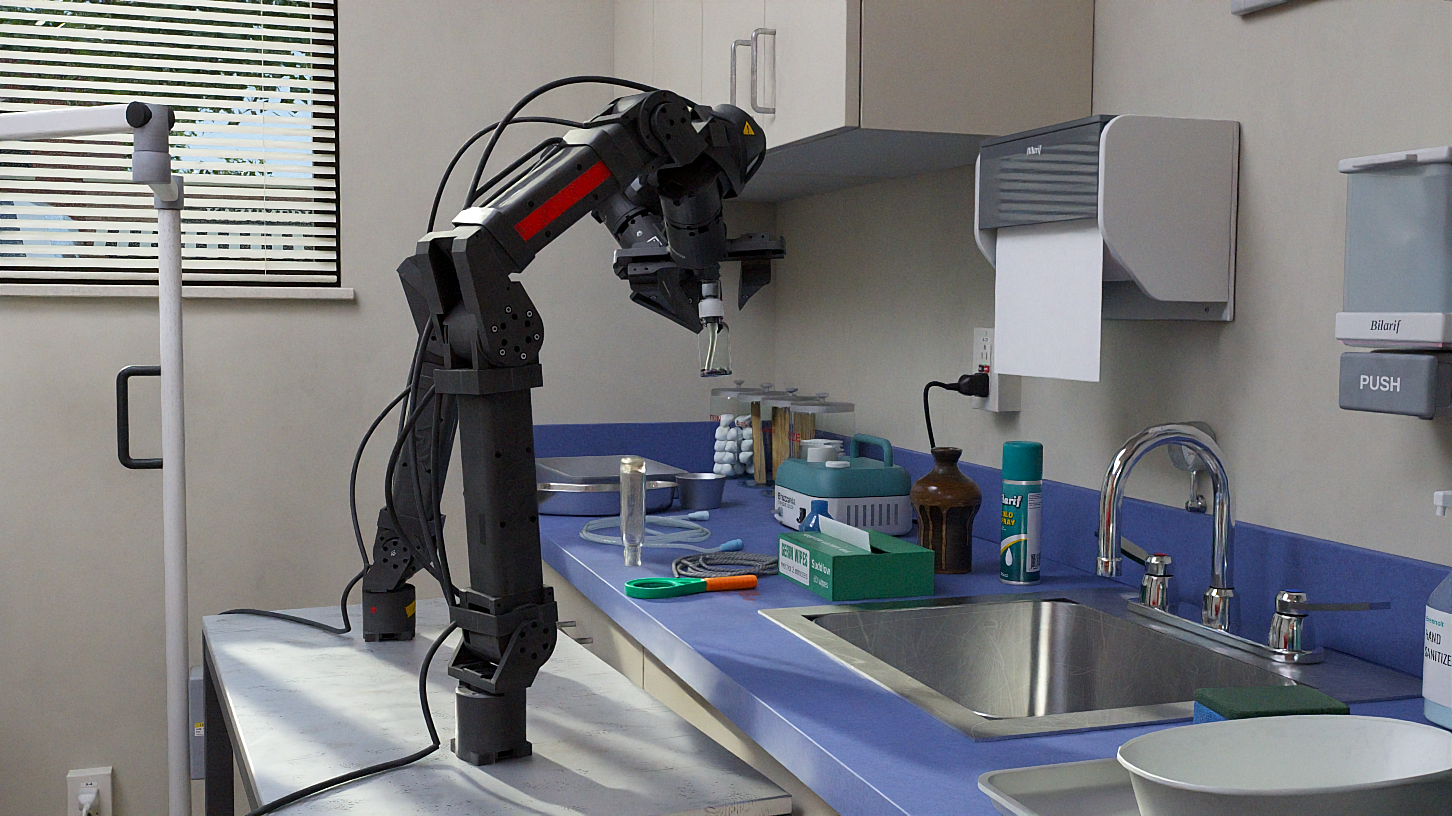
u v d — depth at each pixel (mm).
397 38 2533
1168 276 1465
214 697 1751
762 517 2171
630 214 1583
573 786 1148
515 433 1202
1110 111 1707
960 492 1695
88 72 2393
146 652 2467
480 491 1203
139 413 2437
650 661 1573
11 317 2364
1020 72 1707
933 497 1697
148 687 2472
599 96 2658
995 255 1691
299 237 2532
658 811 1092
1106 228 1438
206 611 2494
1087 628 1516
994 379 1909
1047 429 1853
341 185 2519
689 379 2752
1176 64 1585
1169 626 1423
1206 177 1472
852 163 2037
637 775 1176
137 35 2418
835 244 2511
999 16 1693
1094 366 1484
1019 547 1643
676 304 1550
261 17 2482
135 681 2464
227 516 2495
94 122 1748
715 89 2087
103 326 2410
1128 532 1649
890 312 2300
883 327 2326
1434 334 1123
